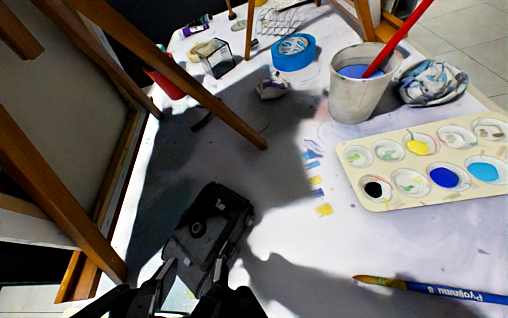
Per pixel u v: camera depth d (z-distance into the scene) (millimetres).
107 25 156
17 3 188
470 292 178
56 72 227
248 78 500
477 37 1214
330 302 209
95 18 151
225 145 390
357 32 469
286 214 276
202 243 236
